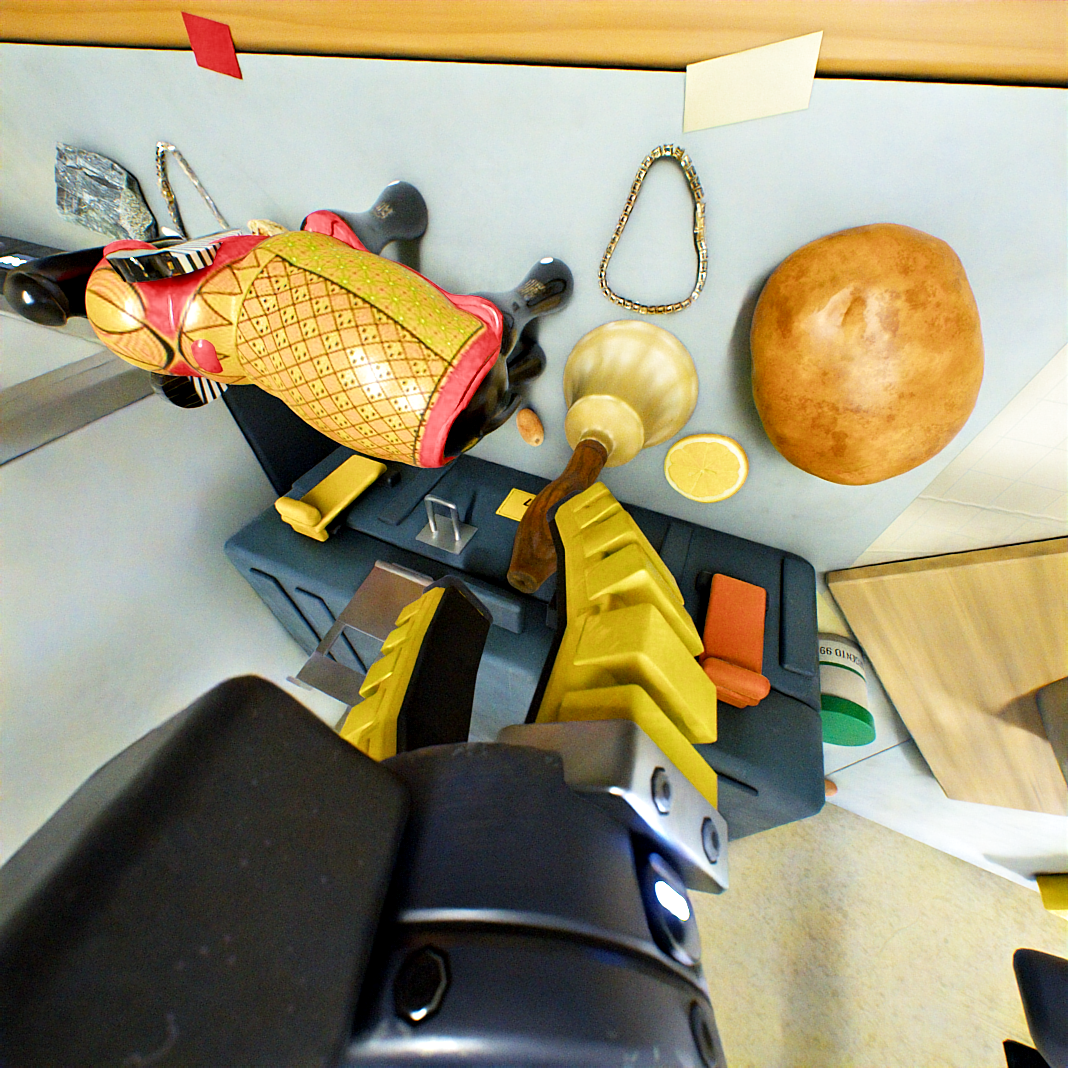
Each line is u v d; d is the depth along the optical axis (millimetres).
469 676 111
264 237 172
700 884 51
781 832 509
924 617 266
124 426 239
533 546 155
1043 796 335
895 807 465
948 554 247
